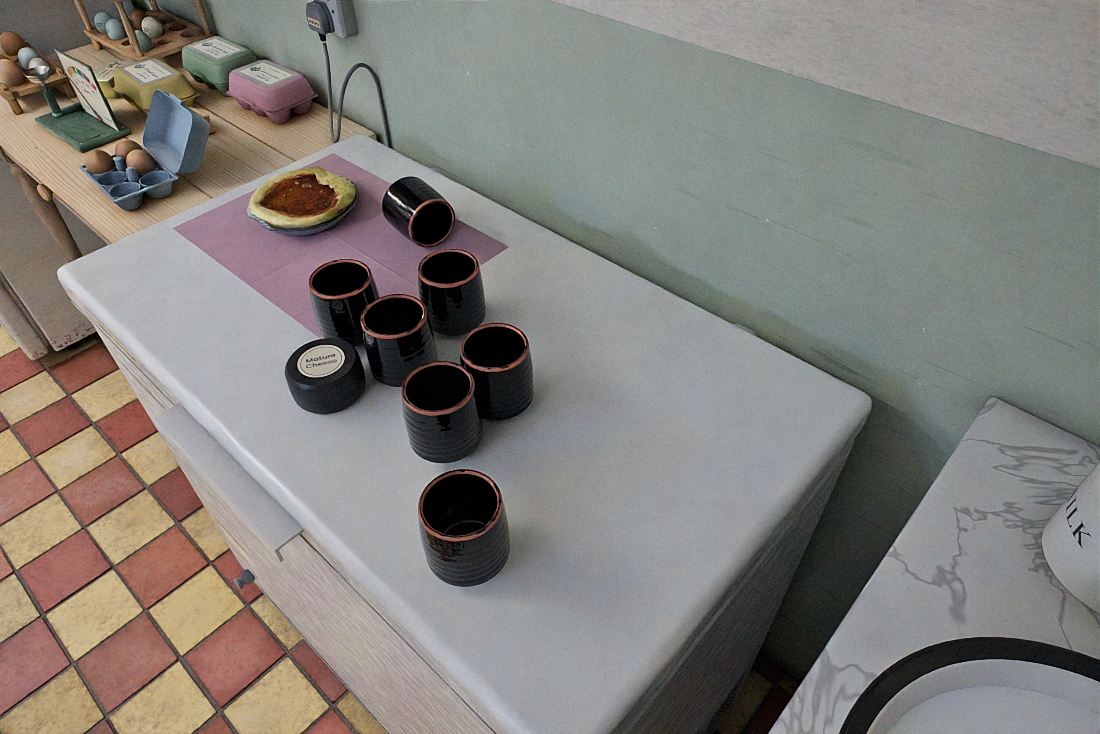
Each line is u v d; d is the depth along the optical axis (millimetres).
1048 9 602
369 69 1299
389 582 675
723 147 891
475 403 734
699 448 781
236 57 1488
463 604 658
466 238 1061
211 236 1074
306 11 1257
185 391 854
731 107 854
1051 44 613
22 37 1615
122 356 1047
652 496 738
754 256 948
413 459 776
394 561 690
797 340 975
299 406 823
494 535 625
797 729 570
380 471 765
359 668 1104
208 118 1383
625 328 918
